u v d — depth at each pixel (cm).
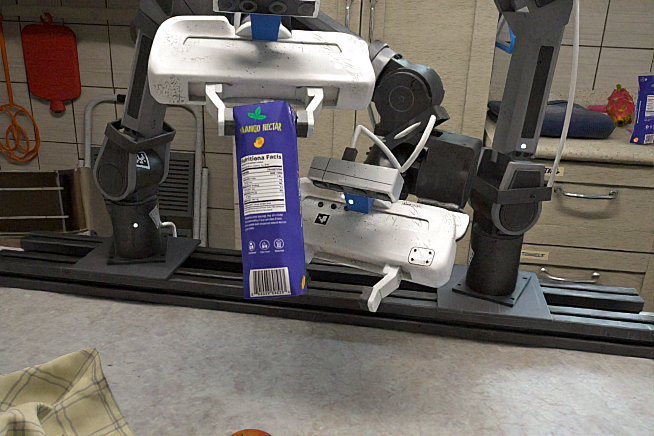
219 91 52.3
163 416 61.9
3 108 214.8
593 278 152.8
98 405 60.1
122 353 72.2
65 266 84.3
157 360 71.1
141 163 81.2
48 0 201.9
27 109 216.4
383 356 73.4
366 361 72.3
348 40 57.6
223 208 220.1
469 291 78.9
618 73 187.0
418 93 61.1
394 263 58.7
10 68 211.9
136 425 60.5
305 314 80.3
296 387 67.1
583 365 73.0
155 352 72.6
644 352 74.5
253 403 64.3
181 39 54.6
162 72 51.8
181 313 81.4
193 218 212.5
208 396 65.2
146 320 79.4
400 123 62.8
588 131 148.8
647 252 151.7
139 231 83.5
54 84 207.9
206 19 55.2
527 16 66.8
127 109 77.5
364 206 60.7
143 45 73.5
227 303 81.6
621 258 152.0
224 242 224.7
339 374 69.7
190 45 54.7
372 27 144.3
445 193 64.0
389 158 62.2
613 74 187.3
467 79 150.5
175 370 69.3
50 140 219.5
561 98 189.9
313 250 64.2
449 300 77.5
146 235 84.3
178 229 212.4
